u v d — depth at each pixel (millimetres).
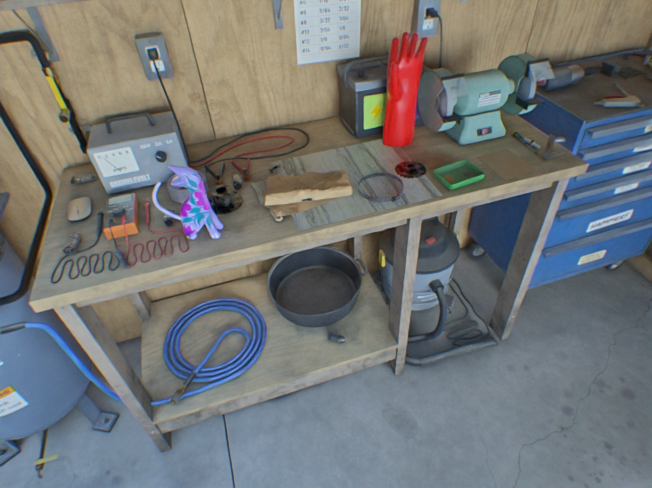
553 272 1894
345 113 1487
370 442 1588
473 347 1832
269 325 1735
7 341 1242
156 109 1371
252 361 1597
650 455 1510
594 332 1895
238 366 1584
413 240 1289
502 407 1663
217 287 1903
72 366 1494
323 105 1543
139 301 1717
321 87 1498
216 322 1759
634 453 1517
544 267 1844
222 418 1682
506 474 1486
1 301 1048
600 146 1462
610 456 1513
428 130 1469
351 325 1716
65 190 1298
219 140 1485
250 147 1439
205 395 1521
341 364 1600
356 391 1740
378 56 1386
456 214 1985
